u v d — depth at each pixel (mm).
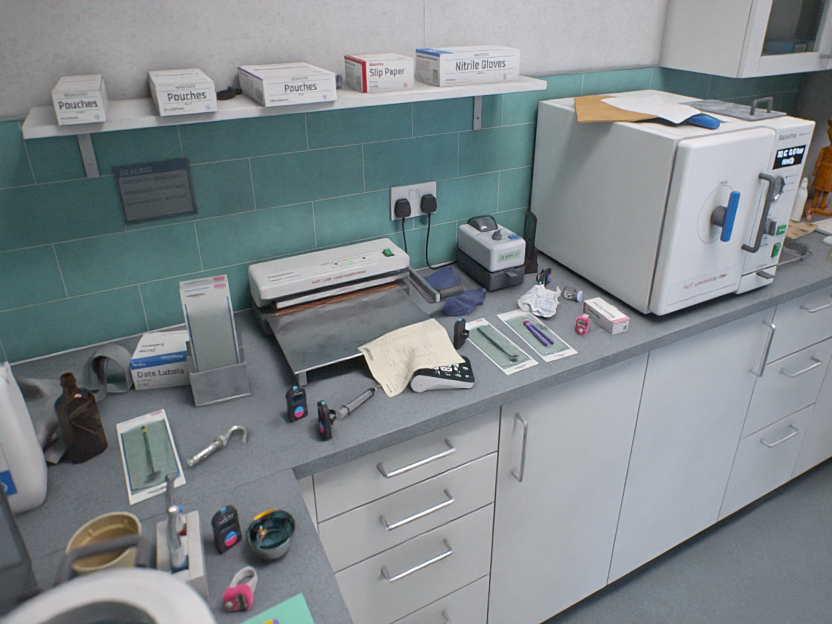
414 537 1310
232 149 1380
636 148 1416
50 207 1248
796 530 2142
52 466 1049
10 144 1175
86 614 429
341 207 1566
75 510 962
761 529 2146
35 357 1344
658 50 1898
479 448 1299
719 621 1838
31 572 773
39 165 1211
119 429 1132
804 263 1808
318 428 1137
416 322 1382
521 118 1735
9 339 1305
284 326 1365
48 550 894
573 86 1781
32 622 411
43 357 1349
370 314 1415
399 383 1253
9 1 1099
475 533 1407
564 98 1754
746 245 1501
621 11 1771
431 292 1451
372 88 1315
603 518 1663
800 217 2105
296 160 1462
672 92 1987
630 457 1613
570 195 1666
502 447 1336
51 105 1188
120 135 1260
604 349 1382
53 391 1186
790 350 1825
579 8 1697
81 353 1365
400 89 1345
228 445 1096
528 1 1611
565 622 1834
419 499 1268
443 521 1333
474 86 1401
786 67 1743
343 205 1567
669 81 1961
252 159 1410
